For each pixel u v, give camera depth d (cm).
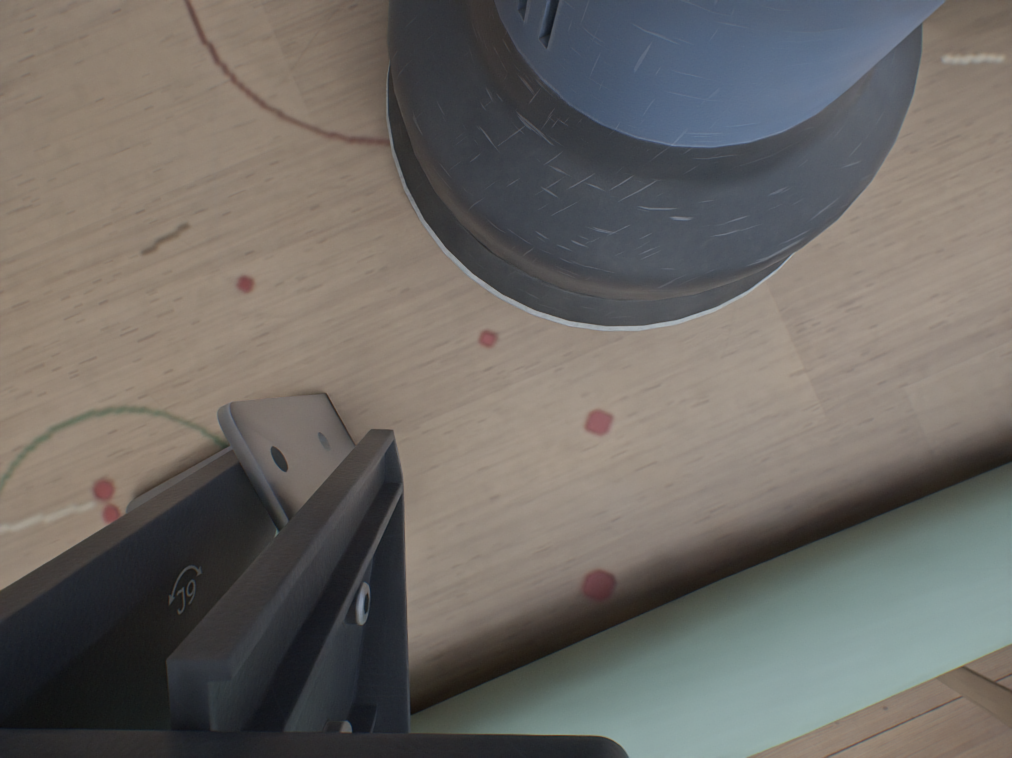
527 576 15.1
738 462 15.3
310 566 6.8
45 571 5.7
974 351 15.4
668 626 13.0
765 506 15.2
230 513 9.0
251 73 15.4
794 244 11.7
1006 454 15.3
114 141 15.3
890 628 12.0
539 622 15.1
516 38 9.4
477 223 12.1
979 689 82.6
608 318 14.6
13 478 15.0
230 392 15.2
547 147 10.6
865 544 13.1
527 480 15.2
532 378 15.3
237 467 9.2
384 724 8.7
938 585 12.1
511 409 15.2
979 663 102.6
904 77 11.4
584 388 15.3
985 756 102.2
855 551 13.1
